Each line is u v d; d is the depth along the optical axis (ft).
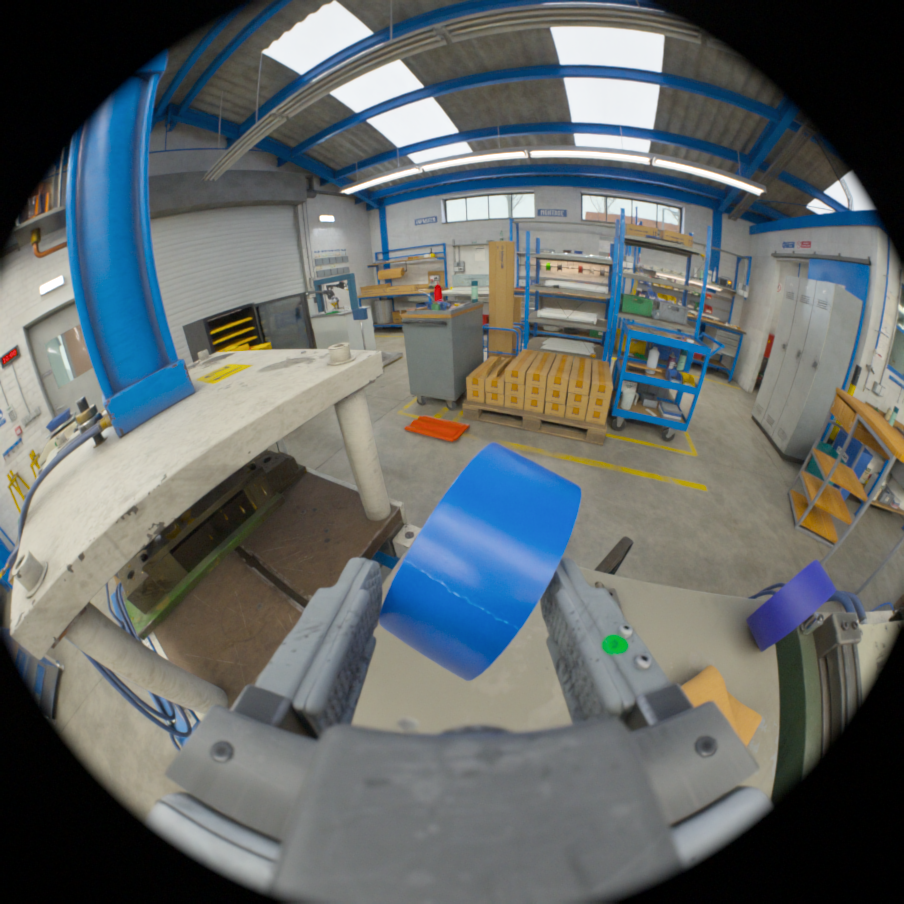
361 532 1.410
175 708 0.676
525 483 0.377
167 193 5.148
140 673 0.349
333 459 7.008
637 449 6.716
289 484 1.710
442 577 0.313
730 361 11.933
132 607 0.798
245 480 1.364
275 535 1.380
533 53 3.514
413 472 6.460
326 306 16.314
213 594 1.032
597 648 0.193
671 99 3.419
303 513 1.522
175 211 6.092
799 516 3.623
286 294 13.379
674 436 6.737
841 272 2.462
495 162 11.007
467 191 13.681
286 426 0.808
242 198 8.220
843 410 2.467
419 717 0.644
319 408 0.918
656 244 6.310
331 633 0.218
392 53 2.464
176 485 0.508
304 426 8.570
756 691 0.421
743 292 8.614
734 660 0.565
